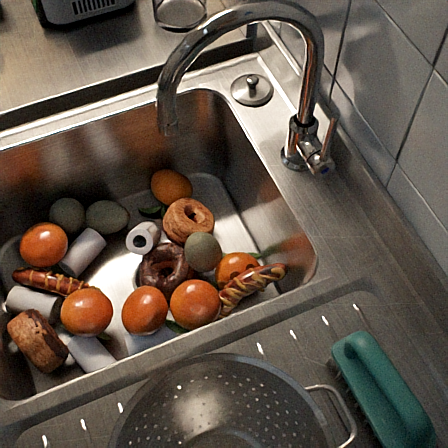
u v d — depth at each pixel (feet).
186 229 3.188
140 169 3.448
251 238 3.438
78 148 3.127
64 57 3.258
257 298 3.251
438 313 2.429
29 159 3.047
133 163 3.386
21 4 3.480
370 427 2.274
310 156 2.671
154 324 2.854
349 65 2.480
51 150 3.061
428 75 2.017
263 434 2.159
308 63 2.365
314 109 2.603
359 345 2.155
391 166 2.450
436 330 2.453
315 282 2.564
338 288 2.550
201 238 3.058
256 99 3.073
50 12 3.282
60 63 3.234
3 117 3.070
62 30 3.368
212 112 3.258
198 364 2.045
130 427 1.982
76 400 2.309
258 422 2.283
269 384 2.076
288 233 2.894
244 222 3.484
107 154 3.247
